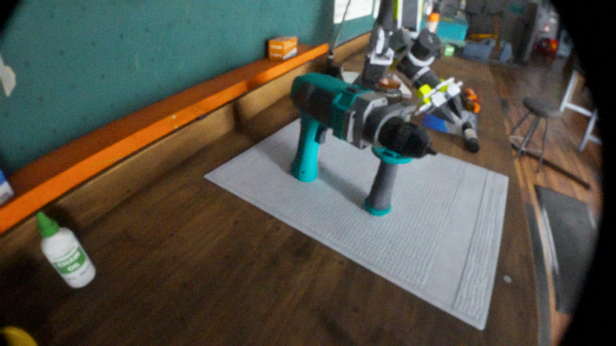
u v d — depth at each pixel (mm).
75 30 350
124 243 429
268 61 744
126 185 506
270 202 505
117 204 501
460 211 488
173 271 391
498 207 496
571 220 1692
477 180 564
